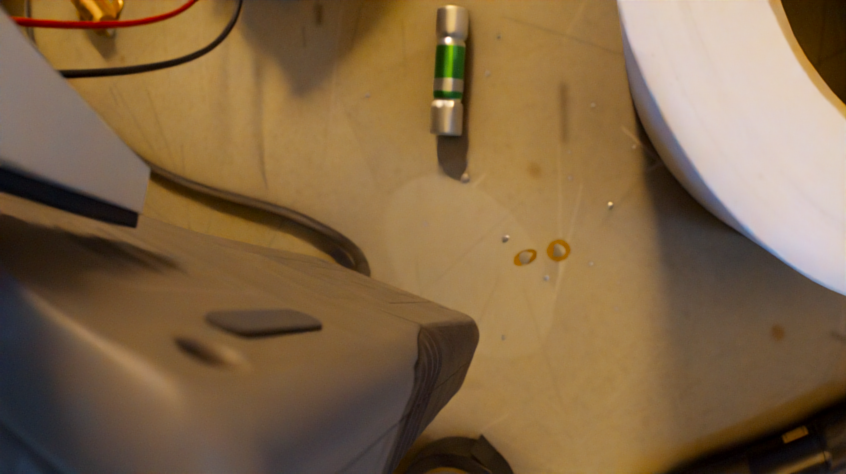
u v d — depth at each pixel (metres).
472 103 0.238
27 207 0.059
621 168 0.220
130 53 0.303
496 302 0.244
